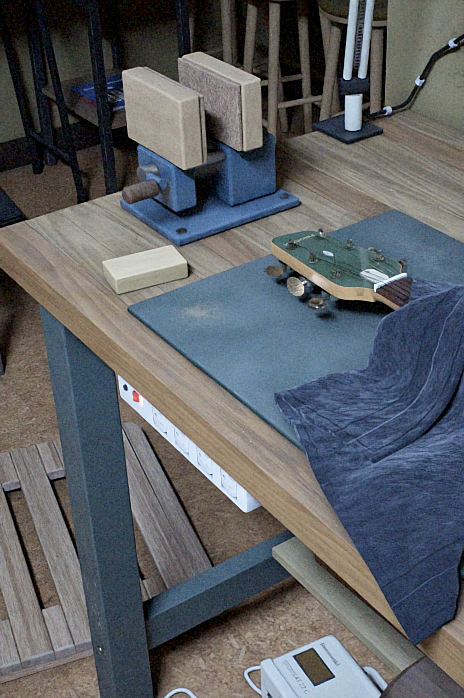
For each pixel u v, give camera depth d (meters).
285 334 1.219
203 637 2.070
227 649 2.044
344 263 1.236
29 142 3.804
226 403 1.130
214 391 1.149
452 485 0.955
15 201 3.691
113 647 1.814
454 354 1.056
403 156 1.623
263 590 2.163
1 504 2.348
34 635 2.038
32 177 3.847
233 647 2.047
